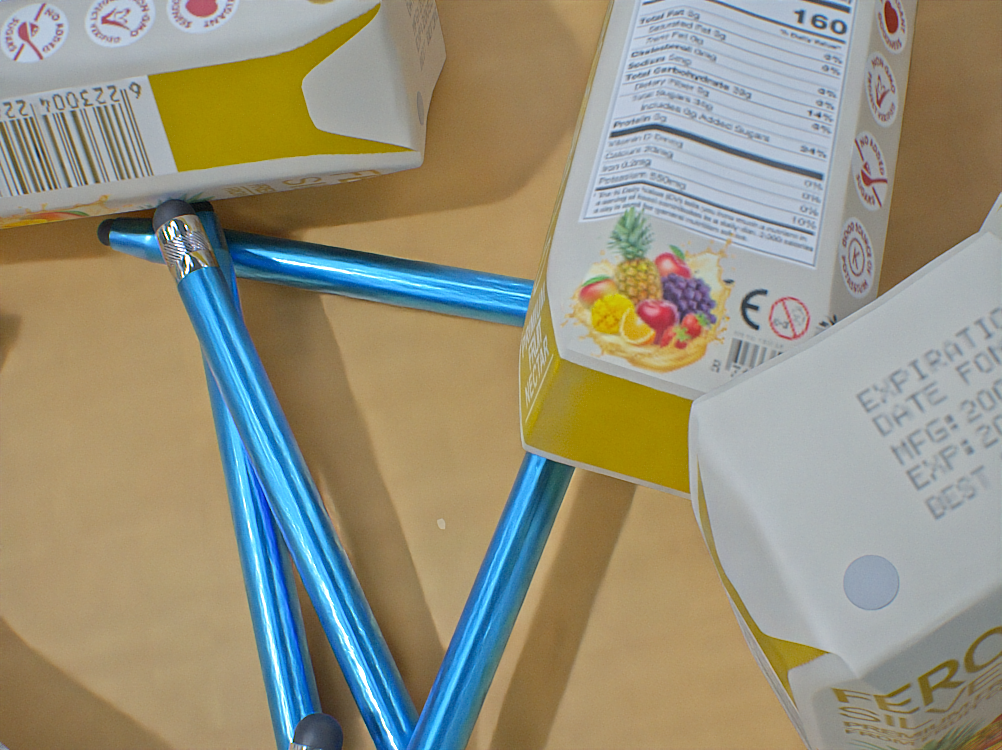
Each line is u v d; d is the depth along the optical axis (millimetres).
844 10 276
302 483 293
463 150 331
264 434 296
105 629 309
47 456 324
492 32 339
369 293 317
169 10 295
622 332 247
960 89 315
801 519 188
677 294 249
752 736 280
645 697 286
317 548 289
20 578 316
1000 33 318
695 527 295
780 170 260
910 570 184
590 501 301
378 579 303
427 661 296
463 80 336
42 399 329
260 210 335
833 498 188
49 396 329
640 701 286
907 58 283
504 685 292
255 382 299
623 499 299
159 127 302
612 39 276
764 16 273
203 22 293
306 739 274
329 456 313
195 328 305
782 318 250
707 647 287
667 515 297
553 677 290
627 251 250
